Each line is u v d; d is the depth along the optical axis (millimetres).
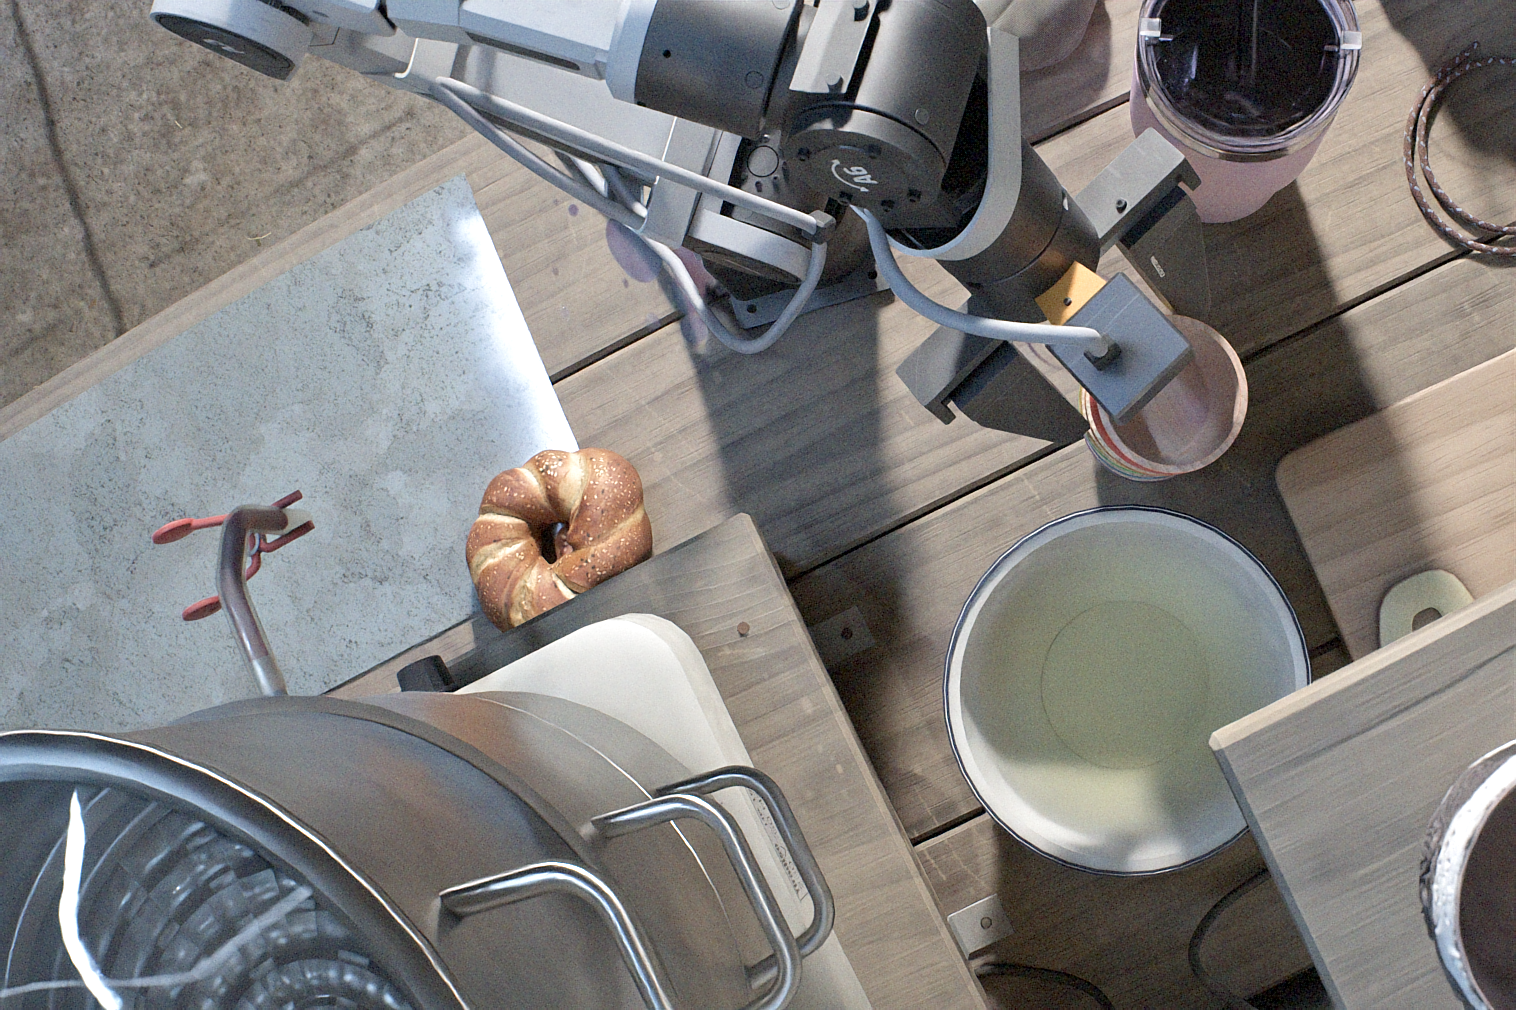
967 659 841
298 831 351
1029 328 591
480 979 375
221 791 351
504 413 907
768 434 908
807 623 903
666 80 550
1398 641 420
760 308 905
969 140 607
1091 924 895
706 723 722
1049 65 915
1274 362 910
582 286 912
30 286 1718
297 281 910
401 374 908
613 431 908
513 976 393
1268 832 401
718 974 561
